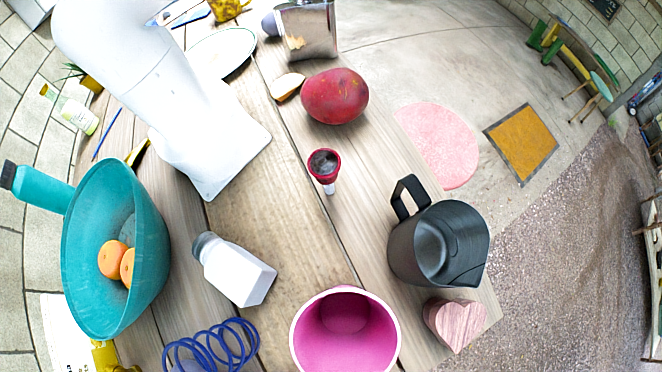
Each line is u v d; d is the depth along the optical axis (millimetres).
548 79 1204
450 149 572
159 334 228
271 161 285
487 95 1159
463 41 1336
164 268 229
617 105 817
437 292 222
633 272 607
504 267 868
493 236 916
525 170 982
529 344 721
